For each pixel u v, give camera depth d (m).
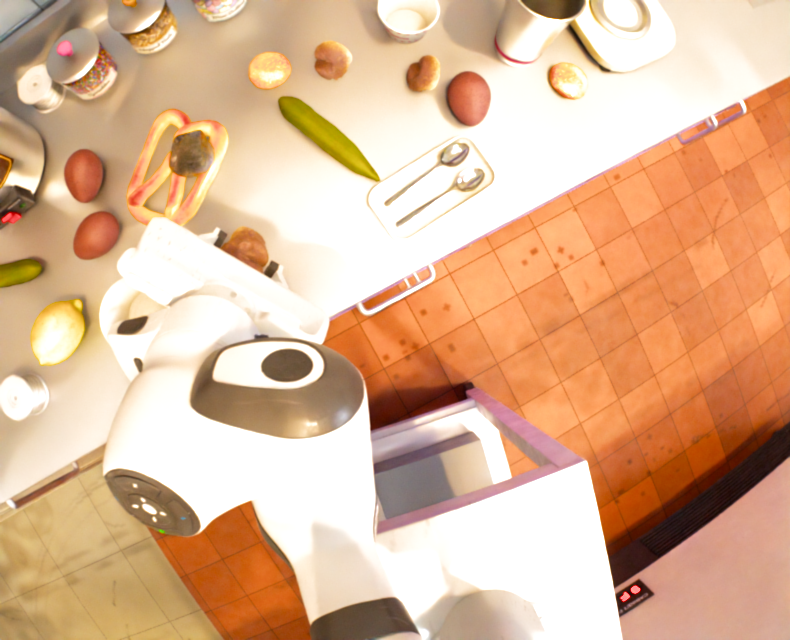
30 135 0.667
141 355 0.424
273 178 0.727
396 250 0.732
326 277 0.731
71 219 0.722
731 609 0.995
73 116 0.718
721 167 1.647
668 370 1.654
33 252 0.721
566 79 0.713
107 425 0.728
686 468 1.663
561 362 1.646
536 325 1.643
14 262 0.691
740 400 1.663
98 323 0.725
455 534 0.744
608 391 1.651
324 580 0.348
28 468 0.727
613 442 1.655
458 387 1.641
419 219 0.728
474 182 0.725
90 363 0.726
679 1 0.733
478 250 1.635
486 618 0.686
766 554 1.078
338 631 0.304
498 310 1.640
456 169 0.727
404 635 0.294
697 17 0.734
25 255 0.721
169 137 0.723
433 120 0.729
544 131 0.733
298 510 0.353
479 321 1.639
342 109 0.727
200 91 0.722
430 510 0.776
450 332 1.638
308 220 0.729
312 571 0.357
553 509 0.747
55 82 0.684
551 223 1.638
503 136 0.732
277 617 1.645
